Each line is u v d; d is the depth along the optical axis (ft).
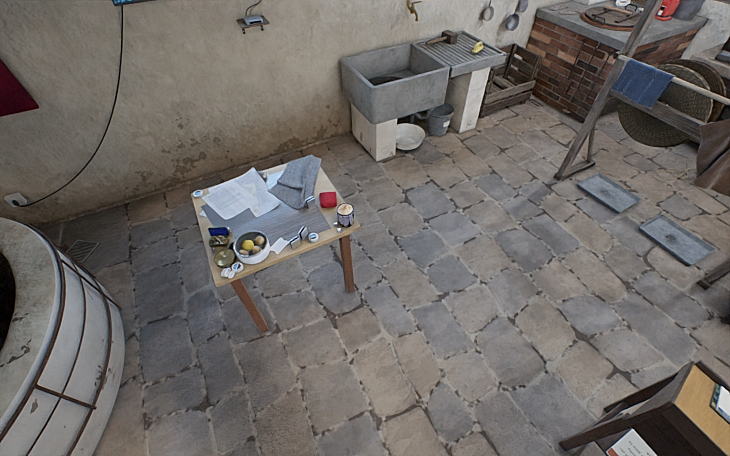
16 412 4.564
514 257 8.479
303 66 9.651
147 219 9.409
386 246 8.738
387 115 9.574
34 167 8.216
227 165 10.614
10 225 6.644
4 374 4.787
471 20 11.251
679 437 3.752
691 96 7.113
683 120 7.130
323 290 7.901
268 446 5.894
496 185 10.217
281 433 6.019
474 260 8.429
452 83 11.329
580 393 6.420
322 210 6.301
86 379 5.813
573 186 10.173
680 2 11.194
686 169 10.560
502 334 7.182
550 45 12.328
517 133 11.991
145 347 7.050
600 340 7.081
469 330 7.246
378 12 9.619
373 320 7.406
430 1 10.131
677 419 3.330
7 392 4.634
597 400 6.334
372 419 6.155
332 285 7.986
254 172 6.889
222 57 8.529
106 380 6.274
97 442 5.925
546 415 6.181
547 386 6.503
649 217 9.332
